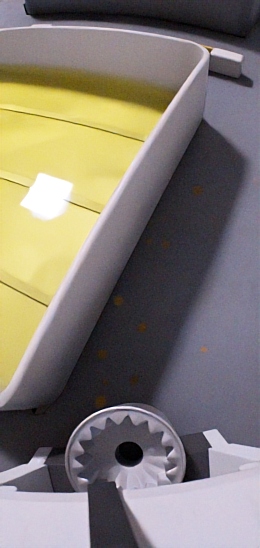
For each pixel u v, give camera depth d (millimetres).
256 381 118
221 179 151
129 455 112
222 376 120
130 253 131
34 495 51
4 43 160
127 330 129
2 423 118
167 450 82
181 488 51
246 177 151
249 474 51
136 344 127
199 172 153
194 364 123
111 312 132
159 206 147
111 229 98
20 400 83
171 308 131
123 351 126
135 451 112
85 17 227
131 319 130
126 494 51
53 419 118
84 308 104
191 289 133
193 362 123
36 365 83
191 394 119
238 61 165
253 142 159
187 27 209
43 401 103
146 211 128
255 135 160
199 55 127
